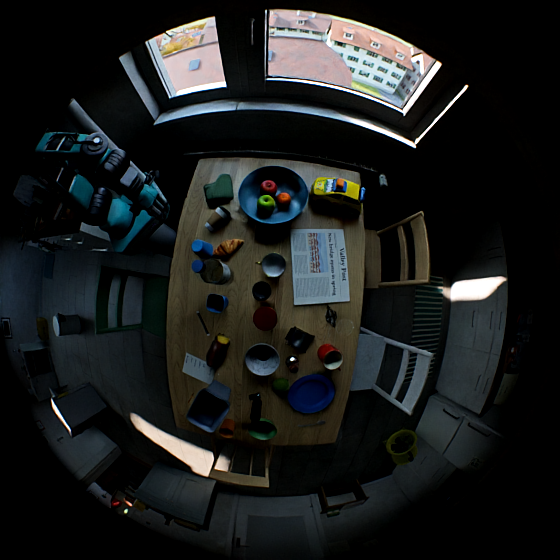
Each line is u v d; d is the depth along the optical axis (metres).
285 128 0.711
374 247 1.054
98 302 0.571
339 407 0.671
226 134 0.749
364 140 0.704
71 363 1.140
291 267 0.718
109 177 0.221
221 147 0.759
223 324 0.682
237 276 0.703
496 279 0.861
